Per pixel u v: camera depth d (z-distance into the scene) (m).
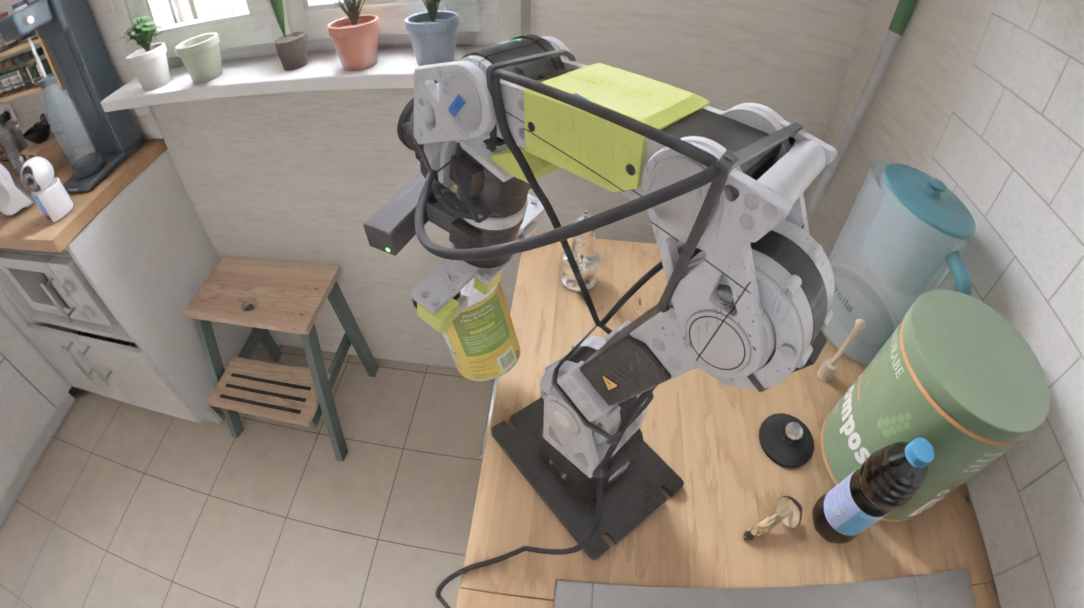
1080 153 0.294
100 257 0.977
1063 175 0.320
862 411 0.421
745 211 0.179
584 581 0.413
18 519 1.166
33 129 1.029
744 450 0.501
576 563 0.426
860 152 0.765
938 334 0.353
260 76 0.842
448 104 0.288
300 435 1.496
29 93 0.962
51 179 0.838
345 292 1.489
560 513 0.454
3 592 0.975
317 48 0.933
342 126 1.069
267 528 1.267
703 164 0.177
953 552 0.380
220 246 1.421
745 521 0.443
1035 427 0.274
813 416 0.525
